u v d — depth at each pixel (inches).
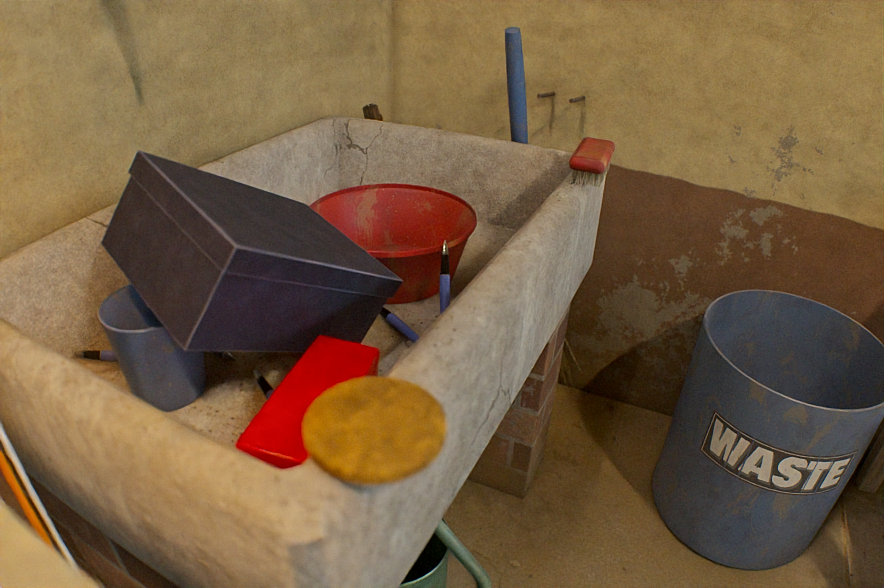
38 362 18.29
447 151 42.82
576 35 47.05
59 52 25.93
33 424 19.40
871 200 41.52
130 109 31.09
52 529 14.29
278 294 22.74
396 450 15.03
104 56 28.46
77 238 27.64
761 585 41.05
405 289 33.19
